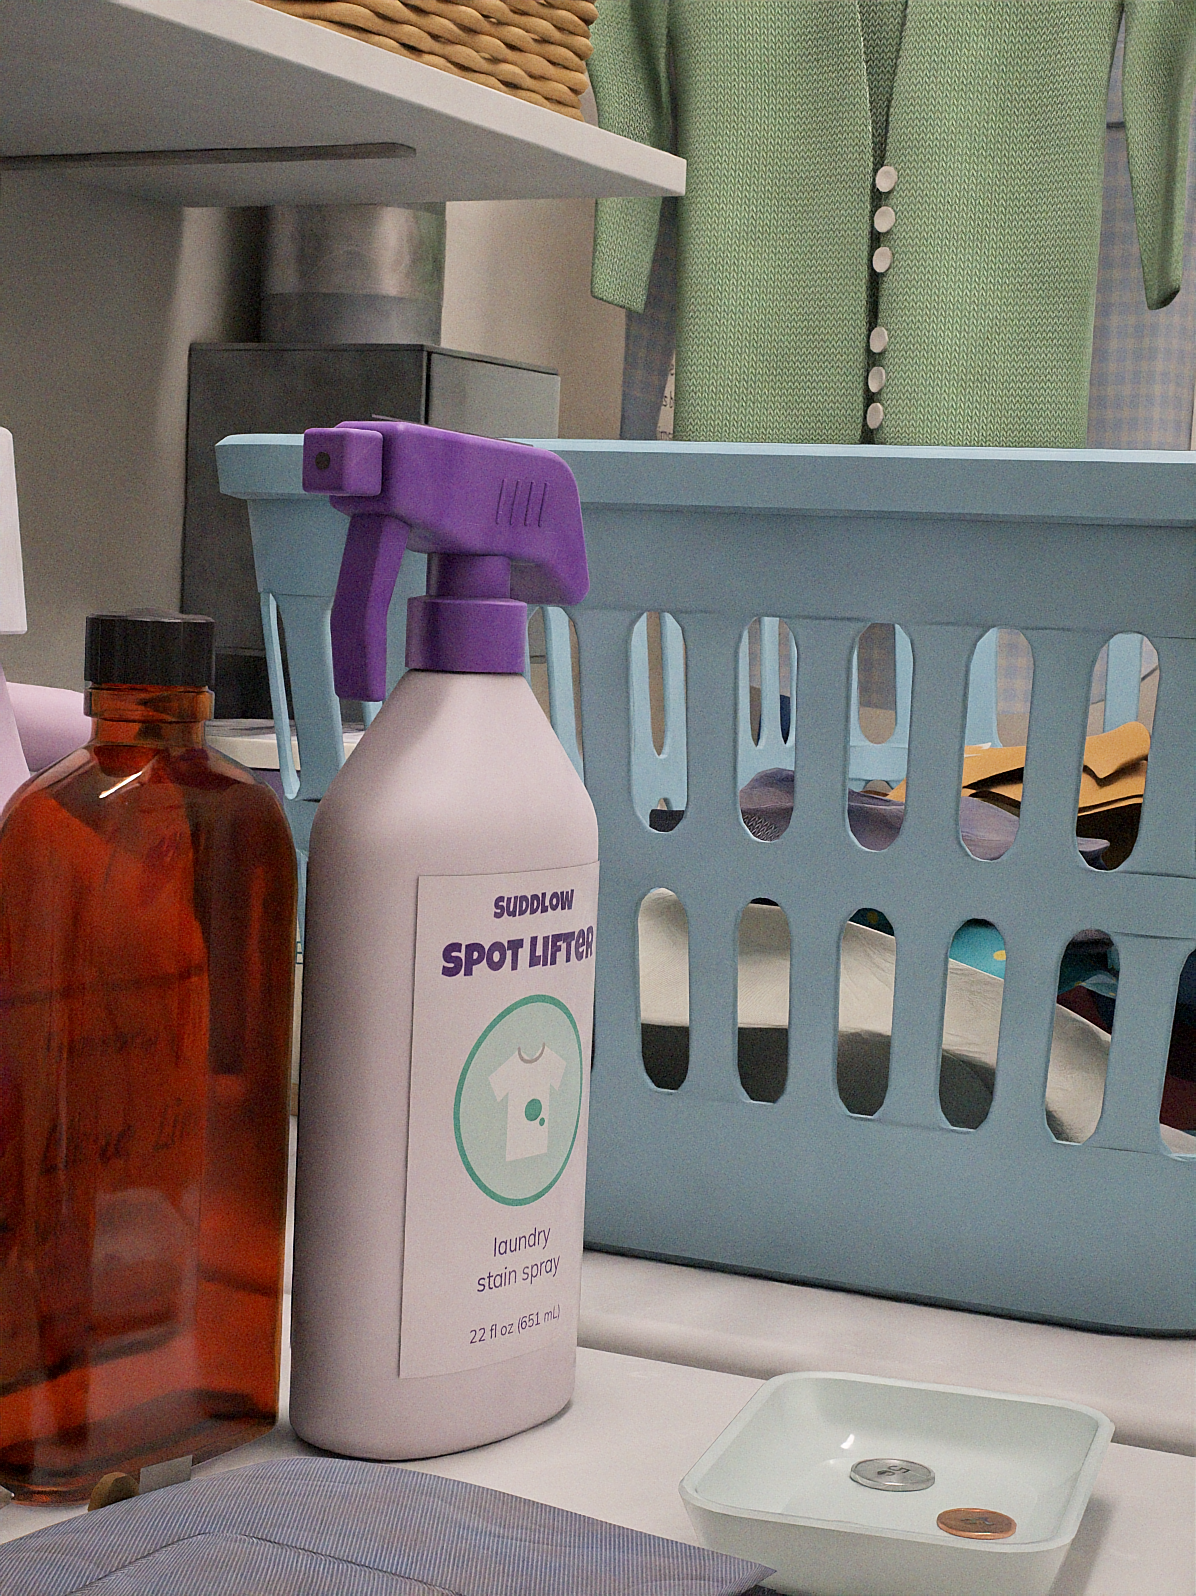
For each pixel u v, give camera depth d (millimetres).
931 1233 885
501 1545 586
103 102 1184
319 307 1535
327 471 684
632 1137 928
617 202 1721
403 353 1481
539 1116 732
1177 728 823
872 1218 893
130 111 1205
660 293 1844
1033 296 1621
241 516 1531
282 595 960
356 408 1495
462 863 703
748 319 1692
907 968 874
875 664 1797
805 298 1684
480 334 1835
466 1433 721
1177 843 829
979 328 1631
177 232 1525
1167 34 1578
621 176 1337
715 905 900
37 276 1420
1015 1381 810
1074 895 845
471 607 719
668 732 1296
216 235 1558
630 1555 587
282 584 958
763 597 875
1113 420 1708
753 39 1683
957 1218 880
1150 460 808
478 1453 723
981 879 858
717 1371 843
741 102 1685
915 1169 884
